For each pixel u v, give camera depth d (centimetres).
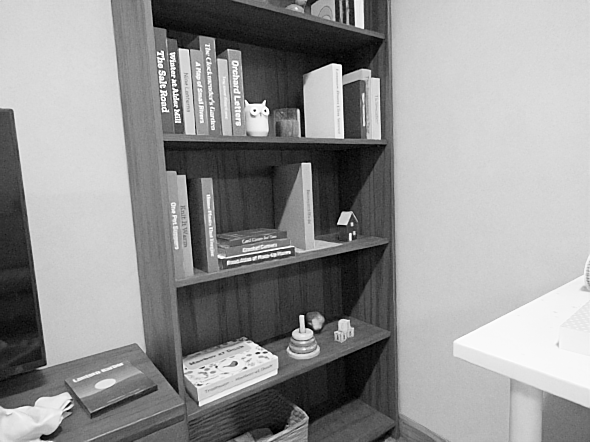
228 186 127.1
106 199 107.6
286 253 112.5
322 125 124.7
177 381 93.0
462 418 125.5
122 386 84.3
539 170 99.2
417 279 133.8
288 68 137.9
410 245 134.6
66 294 103.3
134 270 113.3
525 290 105.3
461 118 114.6
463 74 112.6
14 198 80.0
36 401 77.1
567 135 93.4
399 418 146.2
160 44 87.6
